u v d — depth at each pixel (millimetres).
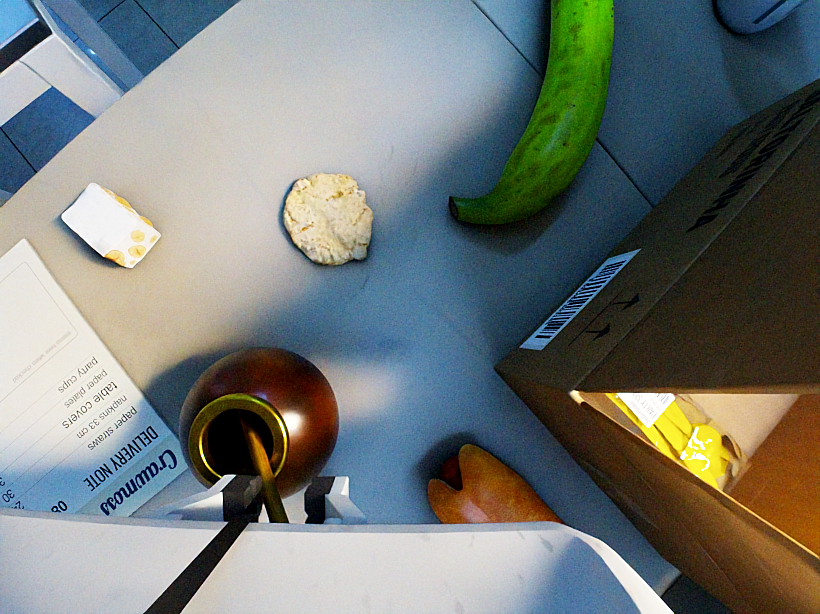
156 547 77
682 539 180
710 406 269
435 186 255
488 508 206
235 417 226
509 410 258
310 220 237
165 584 66
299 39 248
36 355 226
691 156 274
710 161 252
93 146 234
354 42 252
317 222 238
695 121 275
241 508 122
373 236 251
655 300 163
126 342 235
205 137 241
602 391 134
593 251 265
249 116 244
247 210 243
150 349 236
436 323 254
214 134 242
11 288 225
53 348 228
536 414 252
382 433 250
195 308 240
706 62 277
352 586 68
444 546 80
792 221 110
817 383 55
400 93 254
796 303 76
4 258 225
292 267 246
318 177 239
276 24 247
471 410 255
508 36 263
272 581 69
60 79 276
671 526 179
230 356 187
